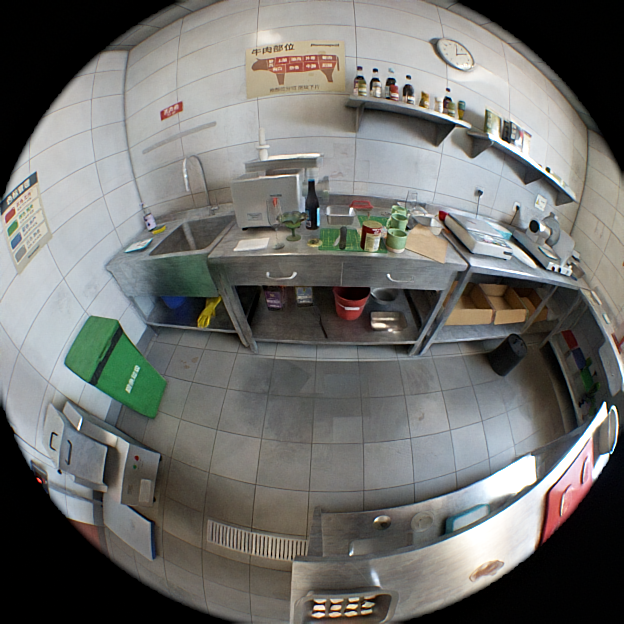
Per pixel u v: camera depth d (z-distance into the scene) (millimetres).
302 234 963
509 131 542
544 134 462
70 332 620
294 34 432
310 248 862
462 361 1338
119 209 987
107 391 634
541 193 878
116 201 931
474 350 1397
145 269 973
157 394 1082
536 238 955
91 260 804
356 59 579
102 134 496
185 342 1506
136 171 1007
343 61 597
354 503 729
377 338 1307
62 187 365
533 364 1175
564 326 1191
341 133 971
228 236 988
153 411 1000
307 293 1408
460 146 888
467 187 1089
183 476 756
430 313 1101
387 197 1235
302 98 808
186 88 630
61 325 542
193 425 1026
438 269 860
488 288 1525
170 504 578
